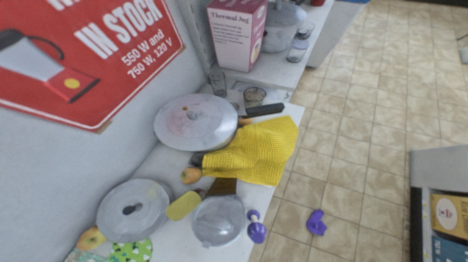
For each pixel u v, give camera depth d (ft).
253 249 3.545
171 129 1.364
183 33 1.476
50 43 0.719
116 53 0.999
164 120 1.415
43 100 0.785
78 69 0.858
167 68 1.492
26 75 0.697
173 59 1.511
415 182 3.997
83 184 1.227
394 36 6.929
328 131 4.862
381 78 5.814
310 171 4.313
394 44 6.681
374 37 6.929
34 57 0.694
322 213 3.829
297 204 3.945
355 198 3.977
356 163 4.385
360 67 6.101
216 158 1.560
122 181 1.635
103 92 1.035
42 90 0.765
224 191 1.196
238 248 1.402
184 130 1.351
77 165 1.113
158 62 1.341
